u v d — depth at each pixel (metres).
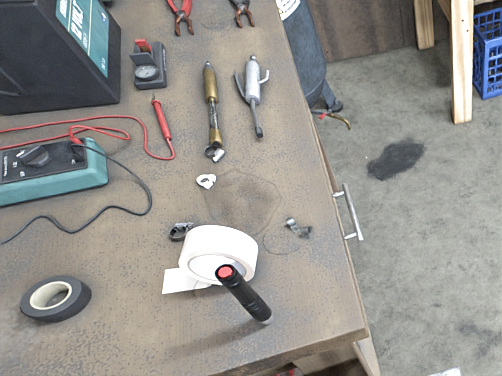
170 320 0.667
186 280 0.701
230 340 0.648
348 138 2.172
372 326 1.650
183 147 0.849
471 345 1.599
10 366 0.640
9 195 0.764
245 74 0.955
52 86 0.860
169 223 0.759
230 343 0.645
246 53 0.989
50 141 0.855
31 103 0.876
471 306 1.681
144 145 0.846
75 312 0.674
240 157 0.835
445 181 2.017
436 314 1.668
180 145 0.851
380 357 1.586
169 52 0.988
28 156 0.762
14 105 0.874
